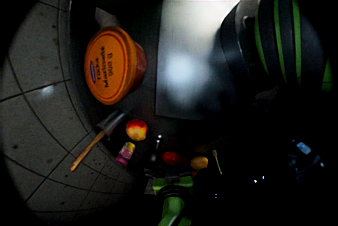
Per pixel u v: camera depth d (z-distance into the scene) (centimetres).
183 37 8.5
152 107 18.5
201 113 15.4
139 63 10.0
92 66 8.0
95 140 11.8
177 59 10.8
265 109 10.4
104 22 6.9
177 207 5.3
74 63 7.5
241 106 12.5
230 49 6.3
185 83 12.8
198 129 20.0
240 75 7.9
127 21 7.8
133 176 52.1
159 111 16.8
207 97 13.4
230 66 8.8
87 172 12.2
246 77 6.8
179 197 7.4
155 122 20.9
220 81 11.2
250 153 91.3
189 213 94.3
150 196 117.0
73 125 10.9
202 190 137.4
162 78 13.0
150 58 12.7
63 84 6.8
